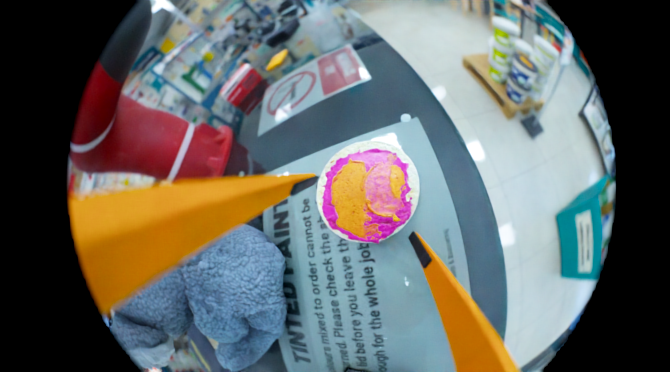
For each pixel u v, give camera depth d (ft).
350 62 0.796
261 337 0.393
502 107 3.058
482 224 0.359
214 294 0.293
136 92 5.888
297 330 0.455
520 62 1.553
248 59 1.947
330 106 0.727
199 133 0.832
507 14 2.022
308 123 0.746
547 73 1.158
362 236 0.428
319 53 0.986
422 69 4.605
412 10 6.422
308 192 0.619
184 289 0.238
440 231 0.406
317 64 0.922
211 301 0.275
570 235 1.007
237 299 0.323
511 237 2.331
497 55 2.186
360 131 0.617
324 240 0.534
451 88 3.975
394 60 0.680
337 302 0.448
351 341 0.382
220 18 9.145
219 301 0.291
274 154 0.774
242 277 0.350
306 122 0.755
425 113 0.533
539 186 2.194
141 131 0.438
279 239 0.606
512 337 1.232
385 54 0.720
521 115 2.766
